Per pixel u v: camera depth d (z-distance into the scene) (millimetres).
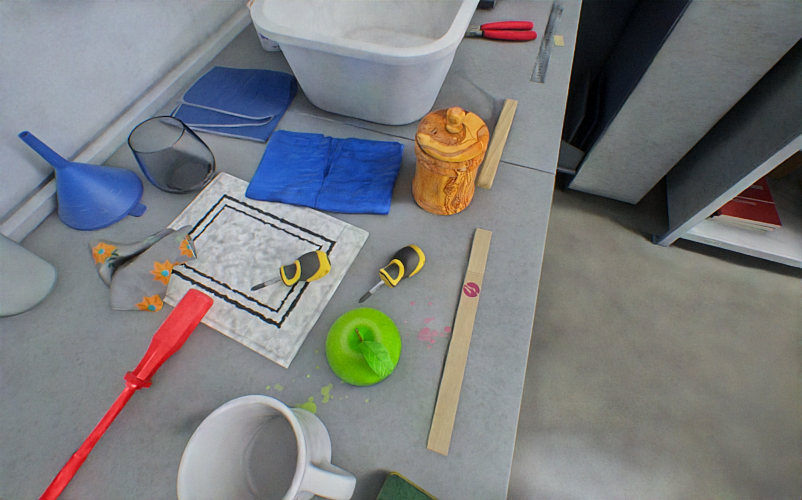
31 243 474
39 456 346
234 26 727
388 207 485
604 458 1059
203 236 472
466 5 497
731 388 1157
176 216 495
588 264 1398
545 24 746
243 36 731
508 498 1011
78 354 397
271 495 322
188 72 654
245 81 631
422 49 441
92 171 470
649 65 1078
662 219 1506
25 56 430
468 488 330
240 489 291
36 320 418
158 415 364
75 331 411
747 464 1048
